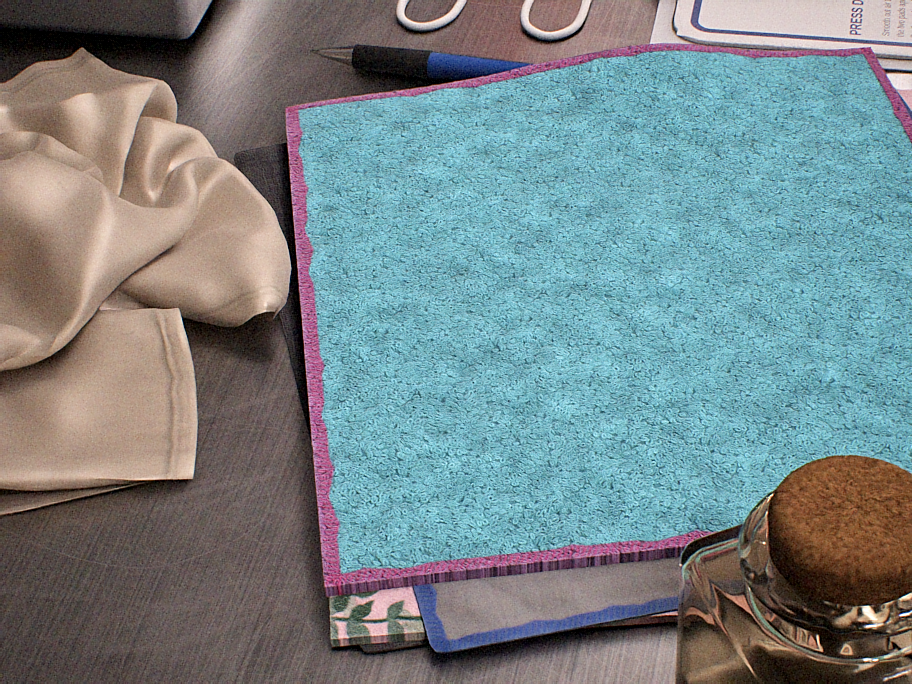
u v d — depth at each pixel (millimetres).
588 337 624
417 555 558
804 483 468
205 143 707
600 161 693
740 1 776
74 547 577
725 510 566
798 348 616
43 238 629
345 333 630
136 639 550
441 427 596
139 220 645
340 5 793
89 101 695
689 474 577
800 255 650
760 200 672
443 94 729
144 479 589
